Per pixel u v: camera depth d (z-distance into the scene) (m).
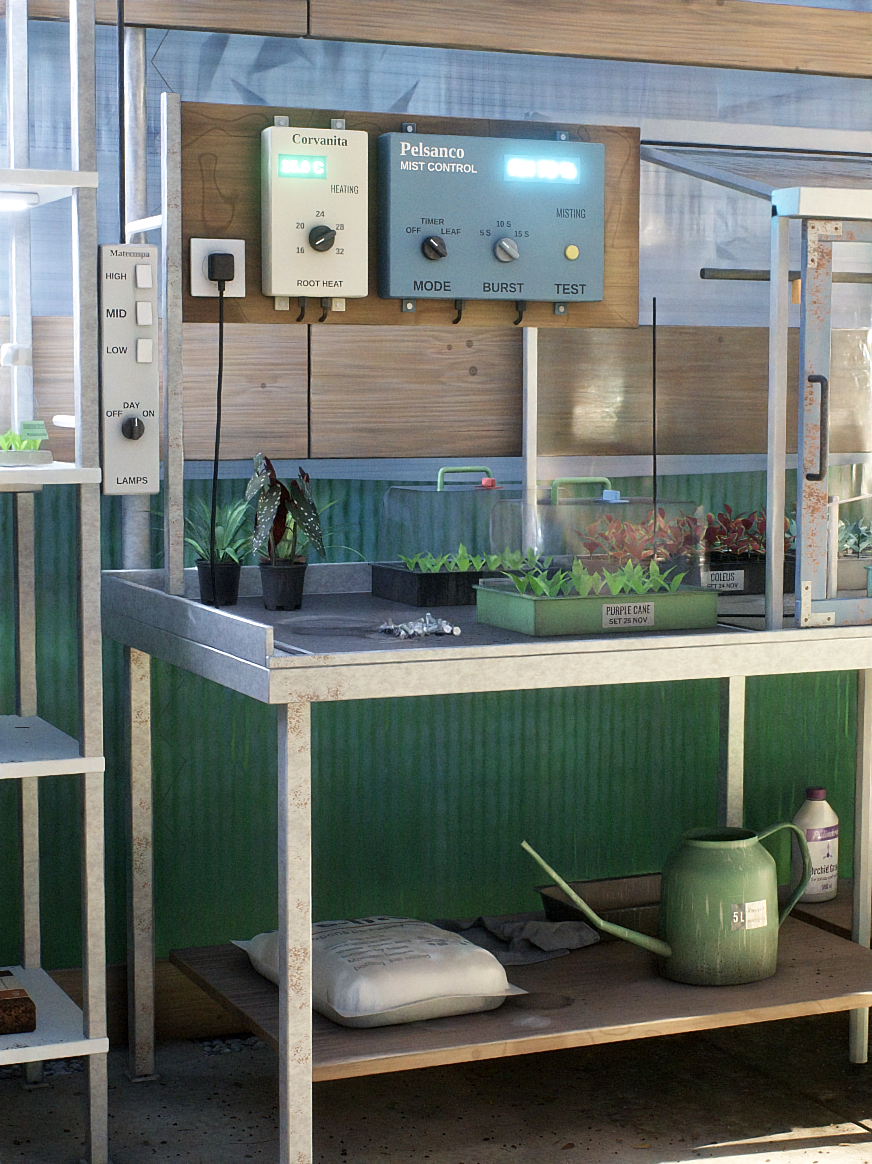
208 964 3.513
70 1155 3.263
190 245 3.158
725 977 3.390
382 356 3.774
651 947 3.395
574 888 3.858
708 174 3.262
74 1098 3.524
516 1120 3.427
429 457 3.828
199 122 3.154
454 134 3.317
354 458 3.772
